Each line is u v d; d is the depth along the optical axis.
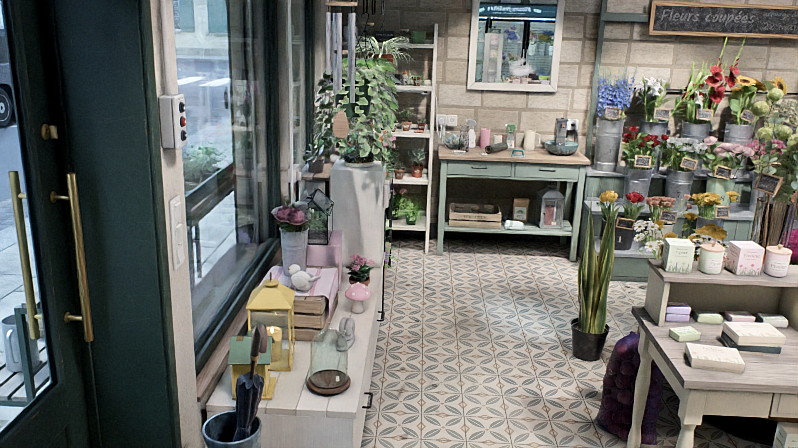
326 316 2.988
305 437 2.452
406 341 3.937
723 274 2.363
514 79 5.386
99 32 1.801
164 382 2.093
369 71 2.548
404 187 5.696
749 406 2.099
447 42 5.348
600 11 5.189
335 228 3.738
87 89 1.846
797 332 2.377
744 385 2.031
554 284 4.851
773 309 2.513
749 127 5.132
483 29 5.288
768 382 2.037
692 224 5.083
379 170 3.646
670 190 5.092
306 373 2.664
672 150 5.061
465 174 5.169
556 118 5.311
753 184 5.113
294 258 3.081
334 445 2.456
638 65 5.333
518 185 5.644
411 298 4.537
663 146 5.010
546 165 5.121
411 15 5.302
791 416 2.103
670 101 5.396
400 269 5.049
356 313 3.211
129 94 1.845
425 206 5.732
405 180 5.310
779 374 2.086
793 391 2.030
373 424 3.130
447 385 3.480
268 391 2.509
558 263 5.272
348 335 2.883
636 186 5.065
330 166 4.268
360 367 2.721
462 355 3.794
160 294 2.020
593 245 3.583
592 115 5.393
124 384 2.102
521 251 5.519
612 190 5.324
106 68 1.828
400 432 3.076
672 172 5.049
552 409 3.294
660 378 2.930
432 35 5.338
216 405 2.431
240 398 2.192
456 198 5.703
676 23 5.156
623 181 5.294
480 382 3.518
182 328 2.223
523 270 5.103
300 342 2.912
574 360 3.775
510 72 5.372
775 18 5.114
